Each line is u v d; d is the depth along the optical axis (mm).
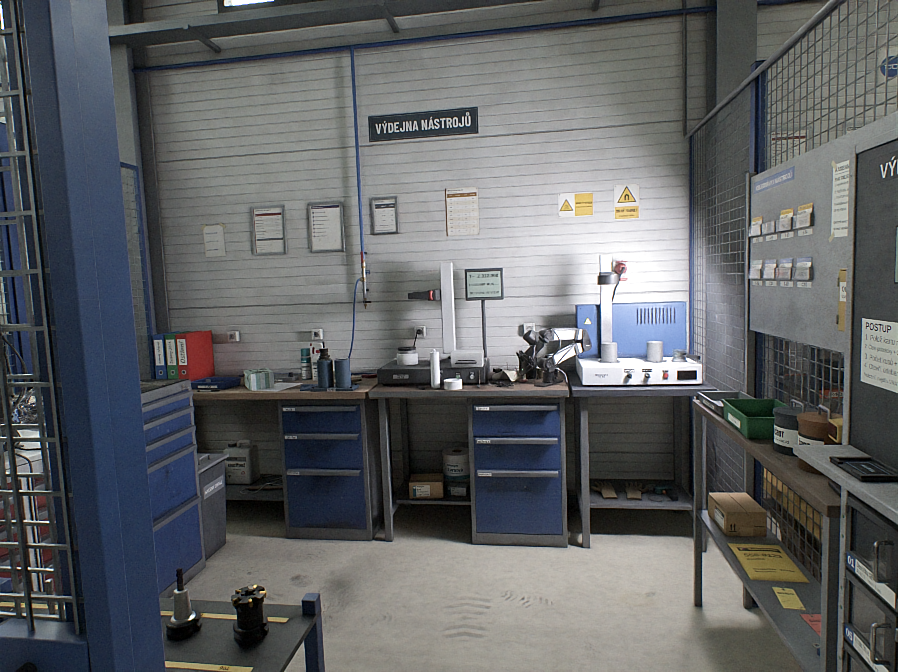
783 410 1733
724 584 2696
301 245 3805
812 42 3226
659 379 2976
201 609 1186
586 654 2240
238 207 3847
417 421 3799
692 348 3454
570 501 3688
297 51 3640
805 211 1858
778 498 2477
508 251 3599
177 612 1096
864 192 1156
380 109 3637
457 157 3591
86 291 489
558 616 2496
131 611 550
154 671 580
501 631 2407
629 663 2178
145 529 572
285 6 3344
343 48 3594
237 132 3797
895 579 1079
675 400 3438
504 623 2461
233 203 3850
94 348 496
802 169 1880
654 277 3479
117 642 514
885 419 1106
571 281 3557
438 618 2517
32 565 1854
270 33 3701
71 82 479
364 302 3700
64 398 491
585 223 3512
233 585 2867
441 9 3355
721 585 2688
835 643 1361
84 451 493
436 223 3652
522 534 3149
